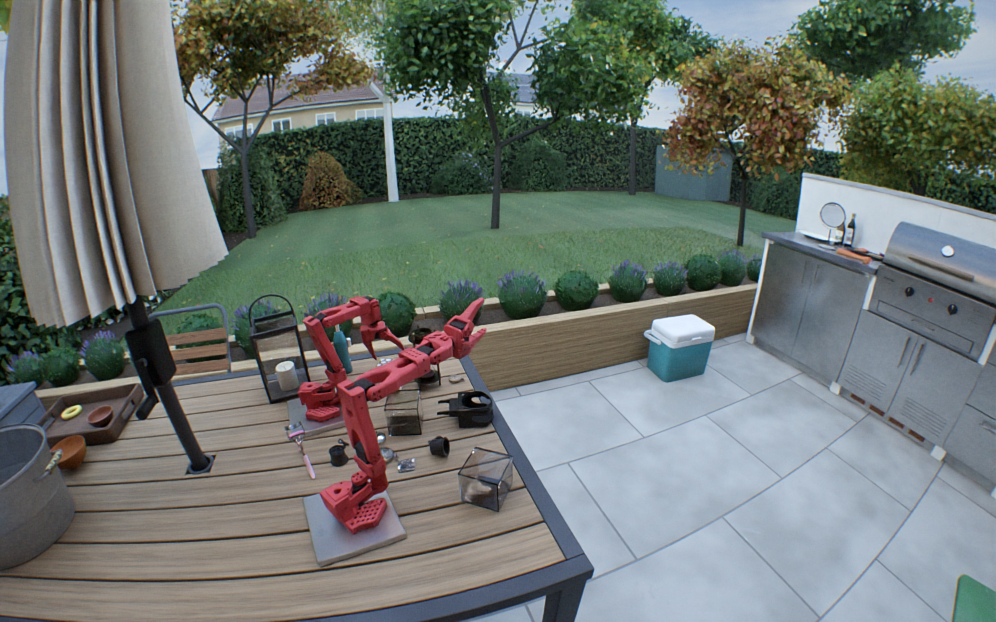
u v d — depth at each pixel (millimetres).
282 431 858
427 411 957
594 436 1936
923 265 1431
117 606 366
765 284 2570
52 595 329
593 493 1582
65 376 1517
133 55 355
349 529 593
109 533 487
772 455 1666
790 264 2326
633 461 1748
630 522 1418
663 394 2249
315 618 451
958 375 1242
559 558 571
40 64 255
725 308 2793
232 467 726
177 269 502
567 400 2239
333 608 469
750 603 993
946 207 1503
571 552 581
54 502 439
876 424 1729
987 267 1093
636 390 2304
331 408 903
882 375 1714
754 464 1630
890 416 1693
